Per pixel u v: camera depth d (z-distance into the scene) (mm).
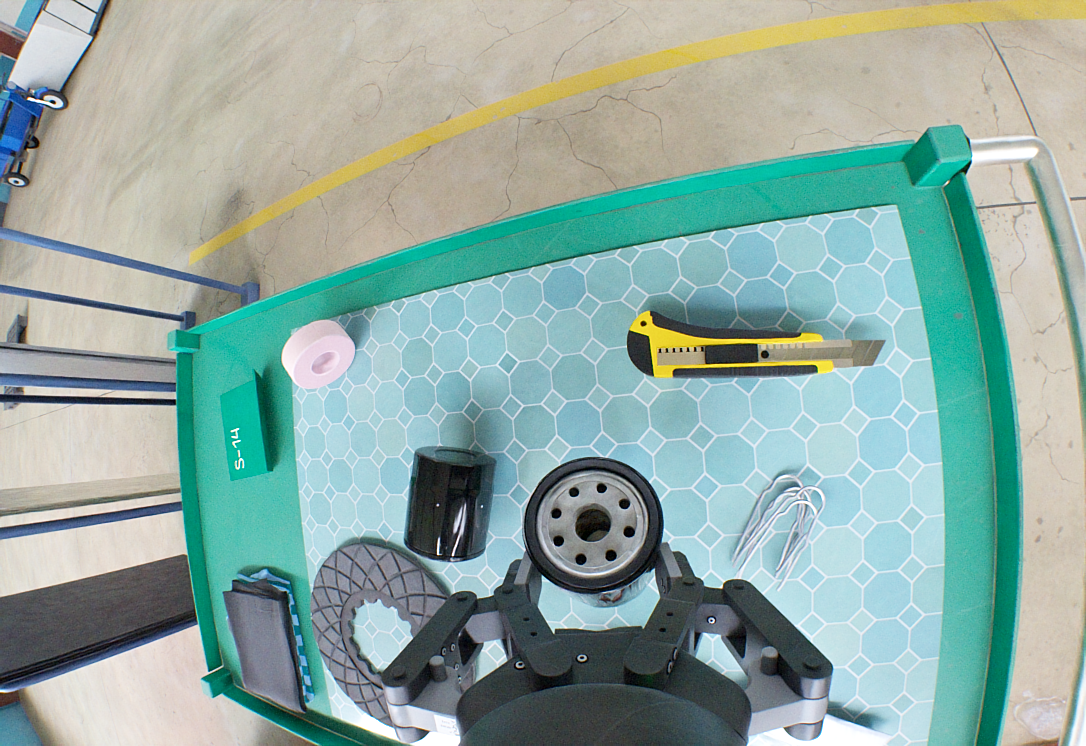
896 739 211
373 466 399
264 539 466
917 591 220
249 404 484
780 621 115
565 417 328
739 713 86
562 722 67
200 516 529
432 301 382
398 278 402
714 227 293
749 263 281
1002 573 192
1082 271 164
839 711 231
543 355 338
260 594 439
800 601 252
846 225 254
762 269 277
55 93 4085
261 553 468
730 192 289
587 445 320
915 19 776
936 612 213
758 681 100
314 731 415
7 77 6135
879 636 227
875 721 219
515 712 74
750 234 281
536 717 70
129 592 1236
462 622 145
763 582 264
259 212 1732
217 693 469
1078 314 169
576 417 325
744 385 279
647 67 1082
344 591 402
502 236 360
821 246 261
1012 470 189
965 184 202
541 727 67
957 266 223
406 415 386
